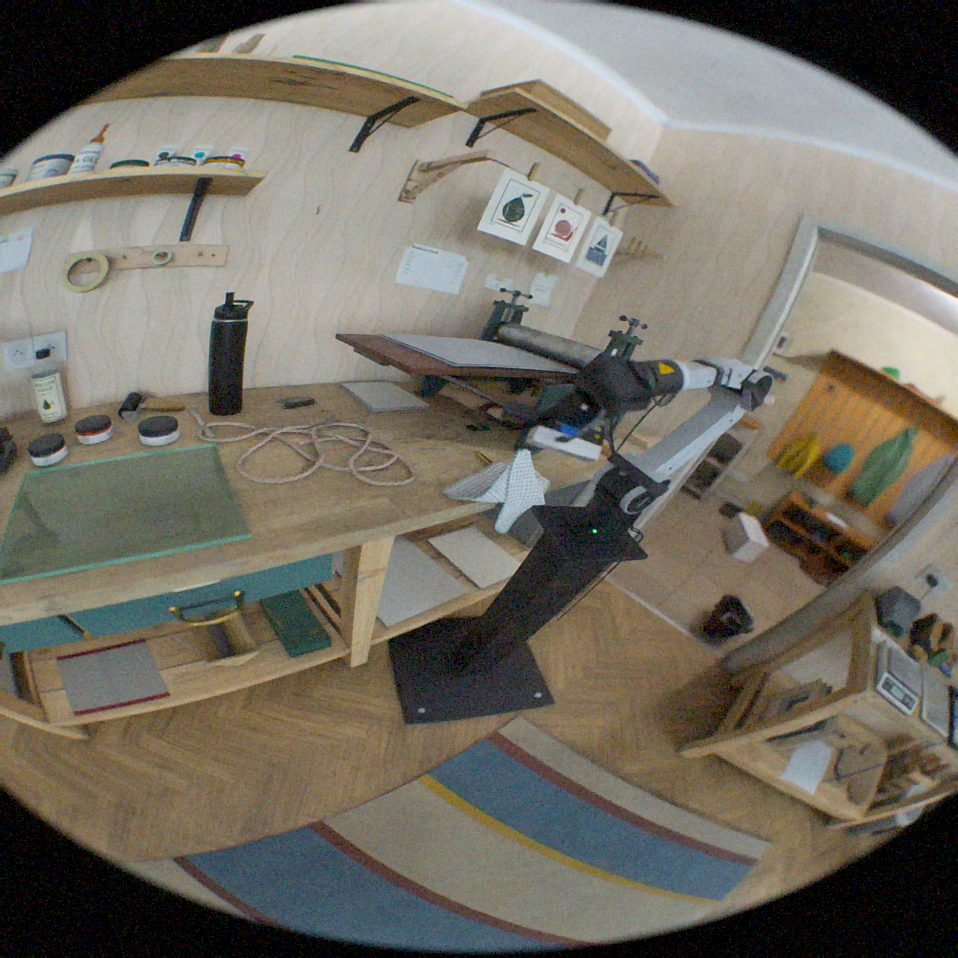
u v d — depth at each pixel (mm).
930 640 456
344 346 912
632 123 641
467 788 635
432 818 512
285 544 416
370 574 635
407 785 613
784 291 802
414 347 675
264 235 554
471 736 825
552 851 410
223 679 637
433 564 1217
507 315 981
